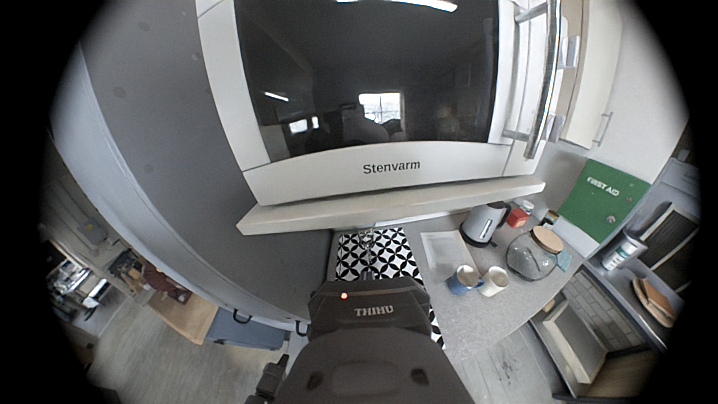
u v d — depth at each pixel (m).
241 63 0.052
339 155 0.109
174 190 0.065
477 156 0.118
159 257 0.096
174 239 0.068
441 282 0.394
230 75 0.054
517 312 0.224
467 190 0.142
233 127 0.079
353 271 0.478
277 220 0.128
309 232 0.424
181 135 0.067
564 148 0.301
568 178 0.307
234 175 0.155
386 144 0.108
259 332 0.523
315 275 0.403
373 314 0.071
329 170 0.116
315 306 0.093
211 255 0.101
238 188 0.163
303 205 0.150
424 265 0.465
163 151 0.050
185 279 0.153
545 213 0.462
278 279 0.223
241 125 0.080
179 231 0.067
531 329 0.465
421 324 0.057
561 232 0.356
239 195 0.164
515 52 0.051
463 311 0.293
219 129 0.119
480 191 0.137
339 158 0.111
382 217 0.136
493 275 0.328
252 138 0.088
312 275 0.381
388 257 0.518
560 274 0.234
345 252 0.560
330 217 0.130
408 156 0.115
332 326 0.060
